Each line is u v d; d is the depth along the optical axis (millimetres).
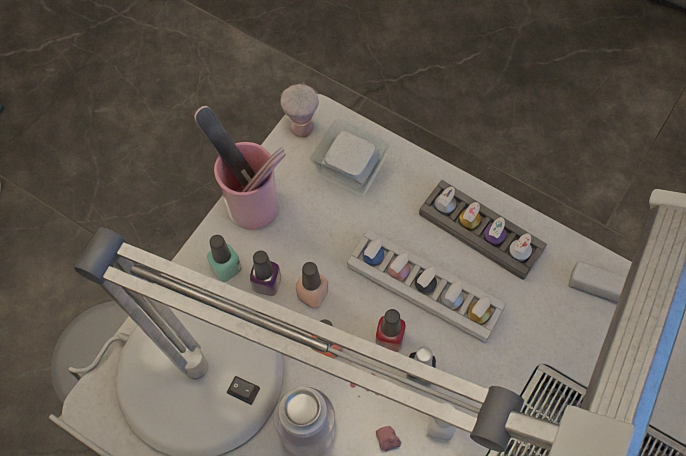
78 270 702
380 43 2106
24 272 1880
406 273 1011
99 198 1949
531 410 1028
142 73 2082
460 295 998
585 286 1003
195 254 1045
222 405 944
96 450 950
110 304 1523
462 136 1999
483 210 1044
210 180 1963
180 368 906
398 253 1023
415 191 1074
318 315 1011
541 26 2119
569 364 984
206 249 1047
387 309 1013
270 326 664
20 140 2013
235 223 1057
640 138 1990
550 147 1984
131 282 693
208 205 1938
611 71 2064
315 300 991
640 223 1905
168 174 1971
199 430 936
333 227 1056
